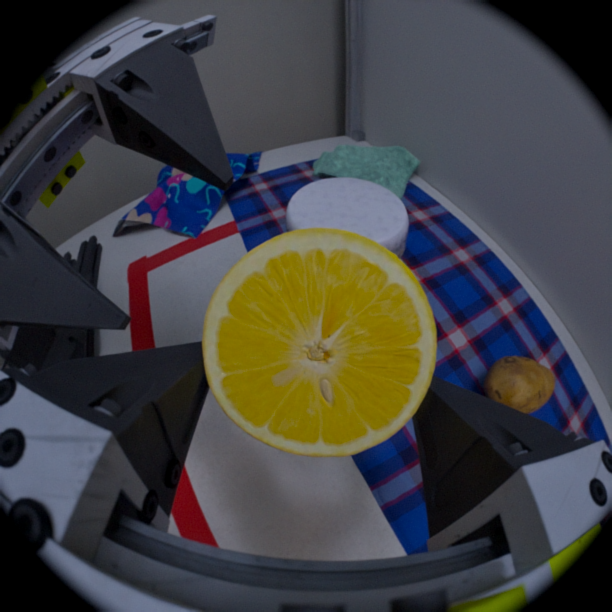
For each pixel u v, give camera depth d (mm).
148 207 436
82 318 55
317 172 524
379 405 72
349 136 646
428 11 217
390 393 71
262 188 510
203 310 358
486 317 332
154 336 339
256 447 263
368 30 363
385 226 335
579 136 163
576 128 160
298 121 683
